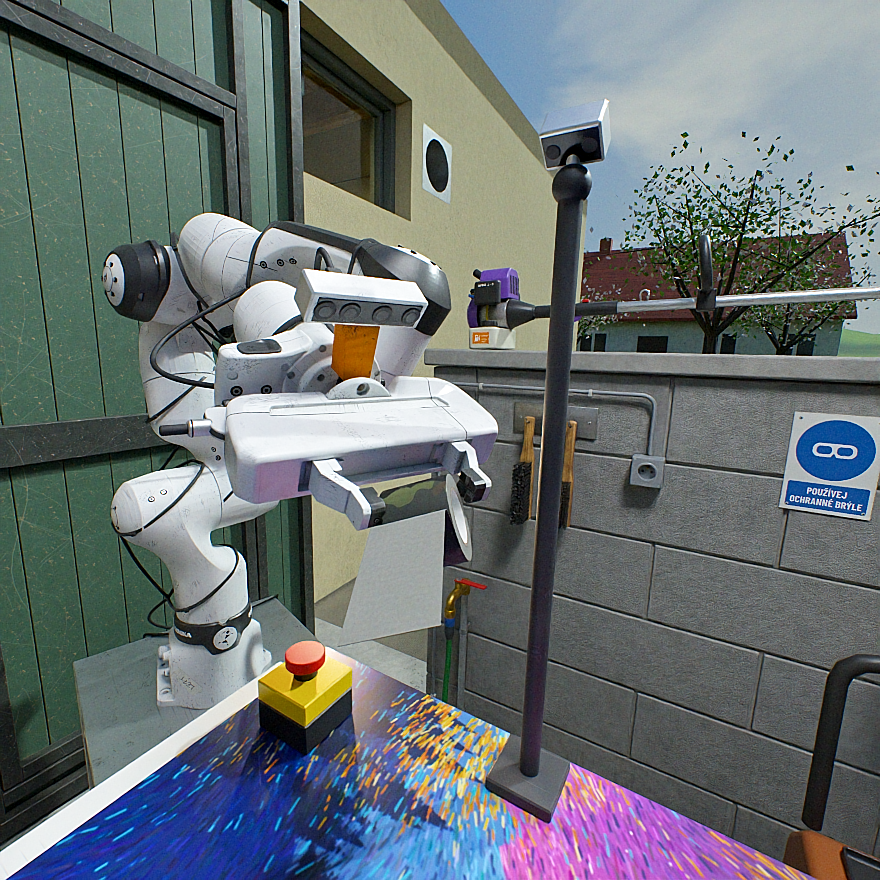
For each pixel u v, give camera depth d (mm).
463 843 368
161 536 667
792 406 972
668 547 1141
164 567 1485
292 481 273
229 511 733
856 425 923
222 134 1451
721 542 1076
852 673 699
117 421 1295
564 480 1194
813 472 968
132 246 616
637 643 1207
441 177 3086
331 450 278
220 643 746
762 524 1030
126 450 1325
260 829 375
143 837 366
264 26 1539
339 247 484
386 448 302
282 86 1620
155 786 409
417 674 1879
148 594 1453
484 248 3653
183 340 713
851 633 979
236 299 564
